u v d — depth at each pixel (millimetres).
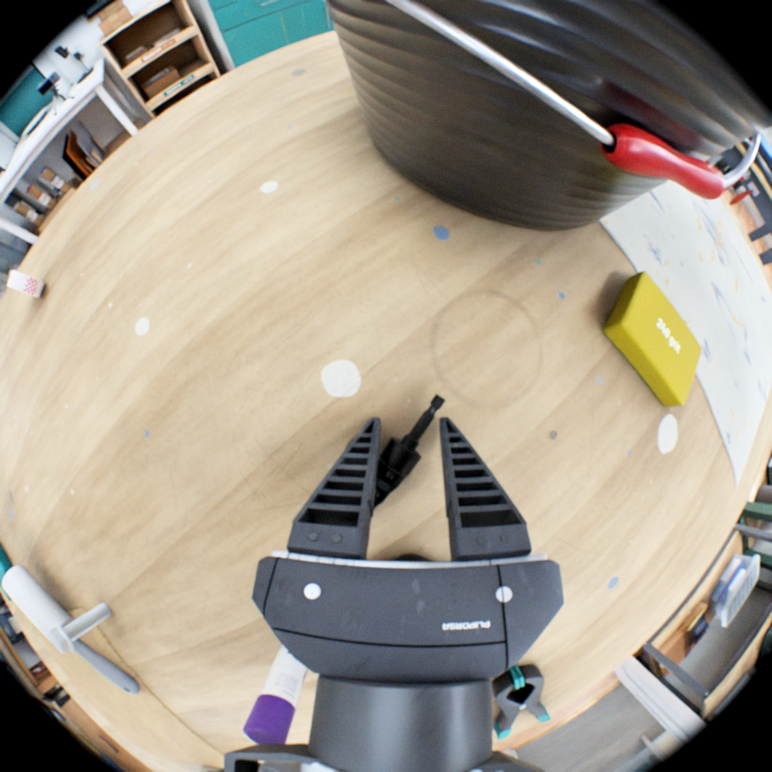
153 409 188
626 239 201
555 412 188
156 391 190
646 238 202
